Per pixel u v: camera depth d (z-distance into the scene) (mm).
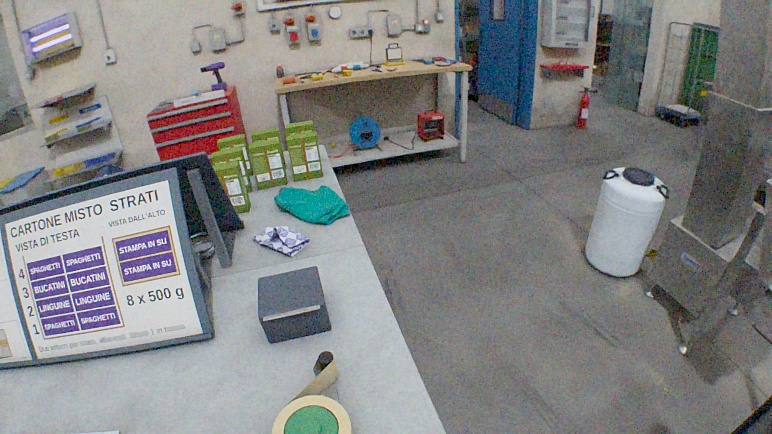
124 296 582
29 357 525
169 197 603
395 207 2647
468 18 5010
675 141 3586
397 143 3276
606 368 1340
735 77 971
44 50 2113
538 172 3002
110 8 2185
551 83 3726
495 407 1275
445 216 2497
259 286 638
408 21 2994
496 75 4201
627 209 1592
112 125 2650
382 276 2011
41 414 439
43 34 2014
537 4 3186
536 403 1262
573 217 2367
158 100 2704
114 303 577
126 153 2823
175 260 605
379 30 2972
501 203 2596
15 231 523
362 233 2389
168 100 2596
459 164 3225
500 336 1580
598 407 1193
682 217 1451
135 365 560
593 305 1664
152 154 2913
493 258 2069
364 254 824
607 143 3545
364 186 2970
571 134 3806
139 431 447
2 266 514
